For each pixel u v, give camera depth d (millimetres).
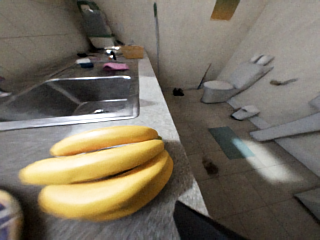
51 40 519
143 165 97
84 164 71
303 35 788
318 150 821
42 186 122
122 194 72
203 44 1233
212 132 1166
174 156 156
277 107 1036
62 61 556
